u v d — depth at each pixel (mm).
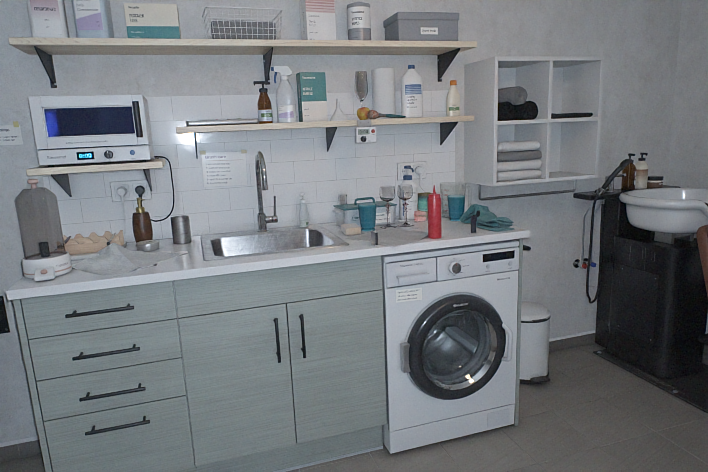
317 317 1907
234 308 1805
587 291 2807
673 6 2839
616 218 2822
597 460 2039
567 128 2706
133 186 2158
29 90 1992
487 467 2027
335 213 2373
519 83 2588
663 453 2063
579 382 2652
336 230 2253
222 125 2034
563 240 2905
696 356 2641
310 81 2208
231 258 1820
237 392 1866
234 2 2157
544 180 2471
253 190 2318
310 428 1984
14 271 2092
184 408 1817
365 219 2186
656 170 3017
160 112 2142
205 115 2198
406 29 2197
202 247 2012
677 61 2914
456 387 2106
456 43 2248
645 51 2838
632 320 2750
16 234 2070
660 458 2034
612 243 2868
